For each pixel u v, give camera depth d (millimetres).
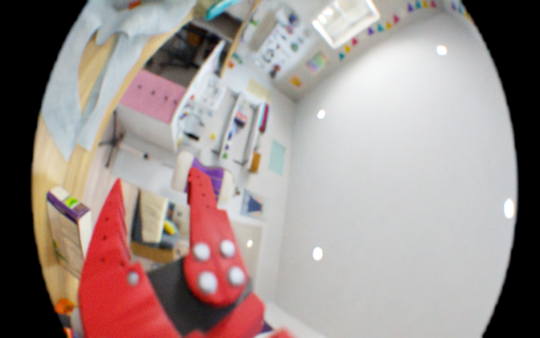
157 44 146
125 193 1246
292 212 2059
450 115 478
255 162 1769
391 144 1041
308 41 1597
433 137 657
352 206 1295
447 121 515
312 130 2141
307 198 1877
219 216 57
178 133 1112
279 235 2080
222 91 1429
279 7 1204
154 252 1800
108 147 688
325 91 2078
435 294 401
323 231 1519
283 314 1510
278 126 2414
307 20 1317
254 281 1723
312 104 2308
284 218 2177
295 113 2729
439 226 537
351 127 1509
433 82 596
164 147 1241
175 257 2129
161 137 1059
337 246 1315
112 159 803
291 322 1329
